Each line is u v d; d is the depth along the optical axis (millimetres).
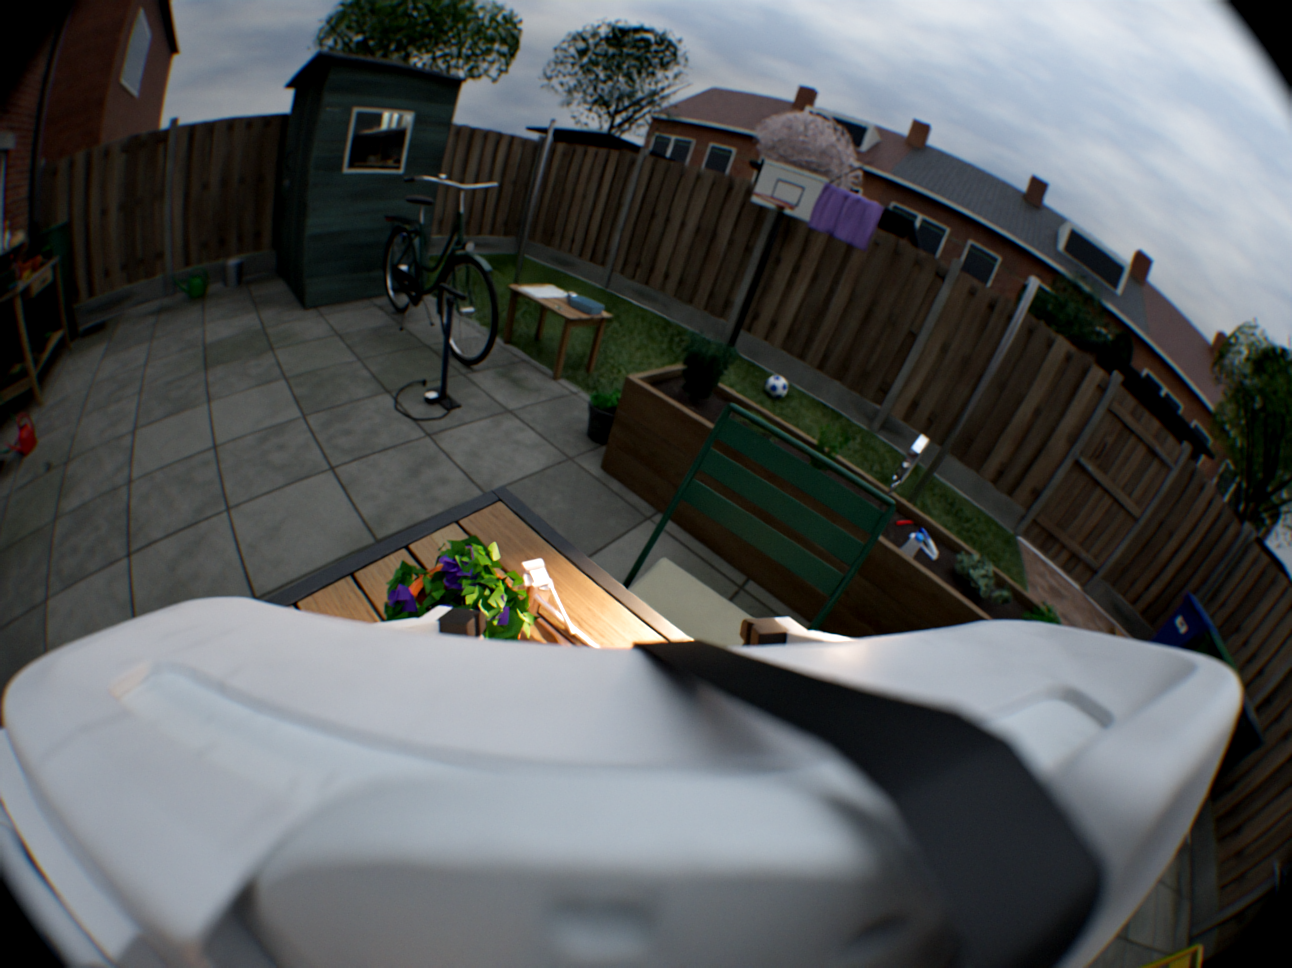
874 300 3512
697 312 4650
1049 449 2850
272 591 1065
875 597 1481
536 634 533
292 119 2224
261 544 1166
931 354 3331
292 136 2260
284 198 2650
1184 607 1672
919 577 1350
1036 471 2985
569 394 2665
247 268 3001
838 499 850
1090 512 2687
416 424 1984
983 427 3223
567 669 64
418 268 2658
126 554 818
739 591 1743
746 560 1794
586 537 1740
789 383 4210
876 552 1430
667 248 4560
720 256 4237
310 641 58
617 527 1841
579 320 2559
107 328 1639
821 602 1634
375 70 1829
